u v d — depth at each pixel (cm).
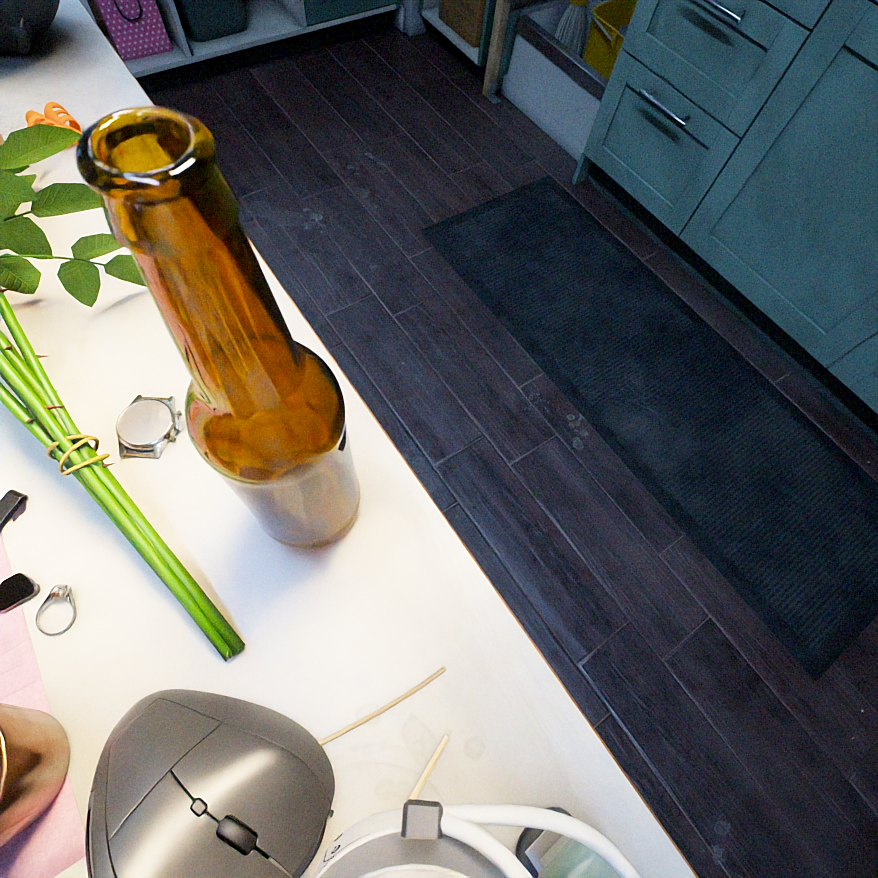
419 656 27.5
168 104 179.4
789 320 138.8
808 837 100.0
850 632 117.8
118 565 28.2
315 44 200.5
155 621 27.2
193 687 26.0
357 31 206.0
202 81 186.5
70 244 37.7
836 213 118.0
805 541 126.6
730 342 153.2
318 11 187.3
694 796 101.4
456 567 29.7
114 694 25.6
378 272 153.6
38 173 40.5
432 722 26.2
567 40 181.4
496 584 116.2
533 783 25.4
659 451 134.3
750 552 124.2
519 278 156.7
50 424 24.9
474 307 150.8
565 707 27.0
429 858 13.3
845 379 134.1
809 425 141.8
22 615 26.7
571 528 123.5
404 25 209.0
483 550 119.4
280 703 26.0
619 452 133.4
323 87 190.9
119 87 45.9
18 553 28.1
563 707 27.0
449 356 142.4
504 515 123.5
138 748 22.2
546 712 26.8
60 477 30.1
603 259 163.2
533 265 159.5
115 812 20.1
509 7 171.1
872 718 110.4
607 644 112.5
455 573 29.5
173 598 27.7
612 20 177.6
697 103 130.8
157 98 180.3
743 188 132.5
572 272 159.6
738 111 123.8
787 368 150.5
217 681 26.2
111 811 20.2
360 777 24.9
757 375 148.0
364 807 24.4
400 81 196.4
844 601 120.8
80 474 25.3
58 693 25.4
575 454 132.4
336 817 24.1
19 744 20.3
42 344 33.9
